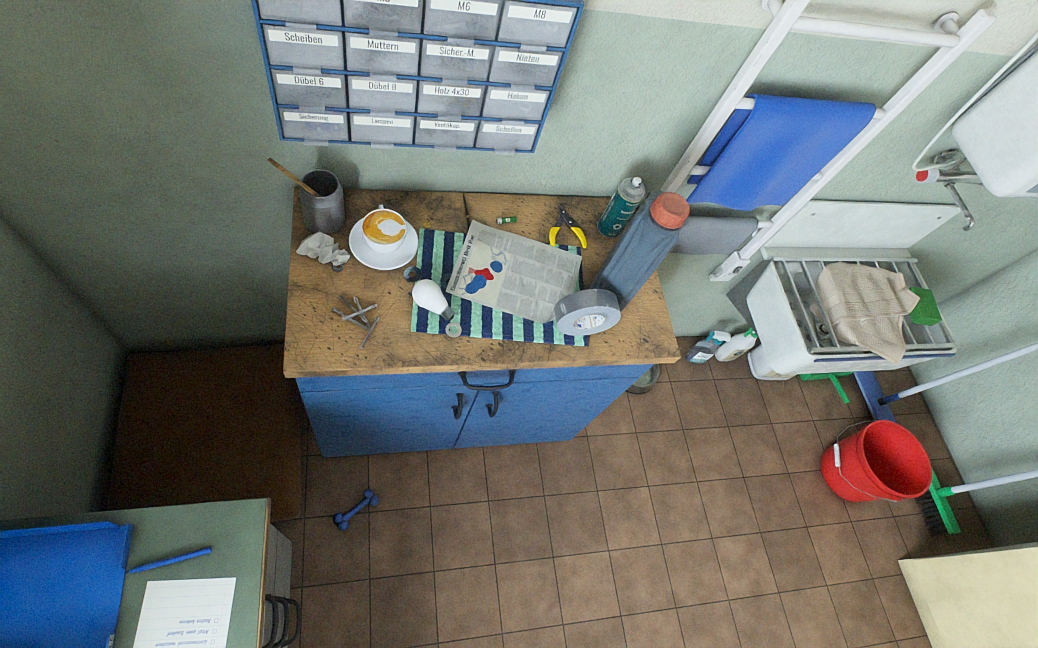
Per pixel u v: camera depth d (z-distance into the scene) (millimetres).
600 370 1392
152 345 1915
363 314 1178
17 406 1320
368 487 1881
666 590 1913
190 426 1766
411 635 1708
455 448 1999
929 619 2007
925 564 1945
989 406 2245
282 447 1796
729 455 2194
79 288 1566
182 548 1047
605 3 988
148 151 1165
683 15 1028
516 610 1796
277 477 1750
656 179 1442
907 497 1971
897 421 2423
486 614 1774
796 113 1169
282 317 1850
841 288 1721
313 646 1648
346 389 1301
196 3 903
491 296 1261
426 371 1181
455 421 1631
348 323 1169
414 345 1175
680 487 2094
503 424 1719
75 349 1580
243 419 1806
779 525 2100
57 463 1482
